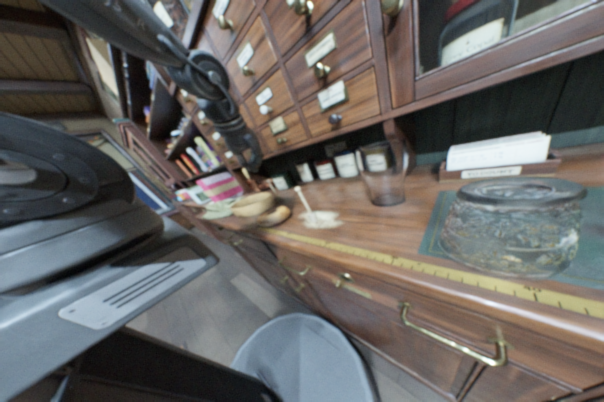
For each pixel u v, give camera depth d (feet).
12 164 0.245
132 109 4.081
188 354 1.227
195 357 1.260
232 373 1.461
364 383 1.573
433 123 1.444
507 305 0.412
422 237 0.720
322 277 1.273
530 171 0.892
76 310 0.485
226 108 0.879
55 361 0.470
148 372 0.839
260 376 1.844
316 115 1.340
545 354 0.521
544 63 0.654
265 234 1.222
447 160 1.218
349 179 1.905
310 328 2.187
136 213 0.407
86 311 0.498
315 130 1.436
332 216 1.177
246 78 1.484
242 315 3.470
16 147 0.265
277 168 3.171
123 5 0.492
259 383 1.694
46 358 0.458
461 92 0.825
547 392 0.641
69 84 6.192
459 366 0.986
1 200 0.248
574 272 0.435
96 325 0.515
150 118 3.732
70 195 0.303
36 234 0.276
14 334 0.421
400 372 2.022
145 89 3.687
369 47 0.905
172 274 0.643
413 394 1.834
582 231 0.534
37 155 0.280
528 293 0.422
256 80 1.439
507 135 1.249
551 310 0.380
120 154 9.789
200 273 0.720
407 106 0.979
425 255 0.626
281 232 1.174
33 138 0.286
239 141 1.087
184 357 1.159
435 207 0.906
